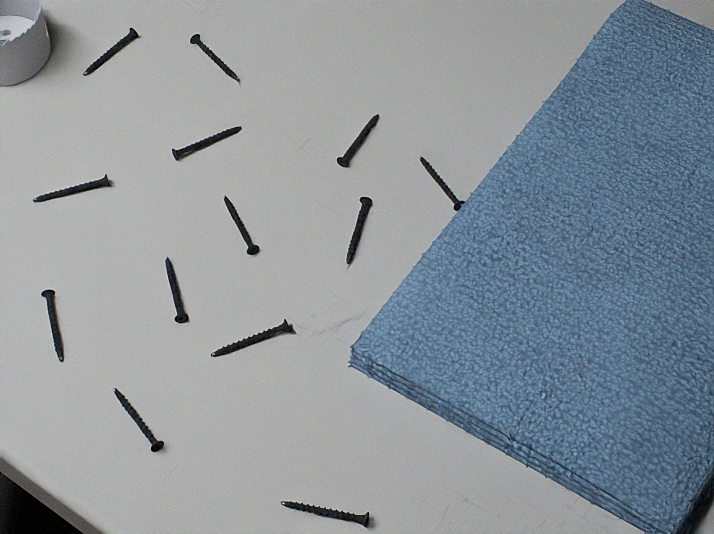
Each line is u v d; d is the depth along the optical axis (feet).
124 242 2.952
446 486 2.633
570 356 2.707
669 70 3.097
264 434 2.697
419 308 2.773
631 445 2.601
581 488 2.597
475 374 2.688
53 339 2.805
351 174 3.050
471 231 2.877
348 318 2.843
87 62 3.238
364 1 3.342
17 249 2.944
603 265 2.827
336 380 2.762
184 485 2.637
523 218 2.895
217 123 3.133
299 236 2.958
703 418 2.643
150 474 2.651
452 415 2.684
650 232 2.869
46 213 2.996
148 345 2.810
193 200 3.013
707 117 3.034
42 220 2.985
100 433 2.700
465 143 3.097
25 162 3.074
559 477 2.615
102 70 3.224
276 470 2.654
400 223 2.976
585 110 3.056
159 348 2.806
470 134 3.111
